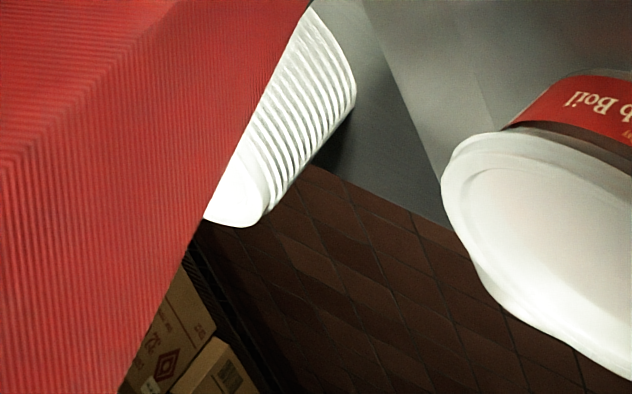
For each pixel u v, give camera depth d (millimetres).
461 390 3832
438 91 581
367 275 3624
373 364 4089
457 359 3686
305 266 3832
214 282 4383
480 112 597
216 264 4247
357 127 693
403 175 702
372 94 659
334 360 4264
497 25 549
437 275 3370
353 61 646
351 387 4357
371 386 4241
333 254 3653
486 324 3413
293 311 4155
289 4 57
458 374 3759
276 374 4712
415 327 3693
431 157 604
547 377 3432
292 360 4502
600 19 507
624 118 503
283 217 3667
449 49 570
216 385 4133
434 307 3523
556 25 526
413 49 563
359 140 702
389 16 549
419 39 561
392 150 689
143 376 3897
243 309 4412
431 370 3854
